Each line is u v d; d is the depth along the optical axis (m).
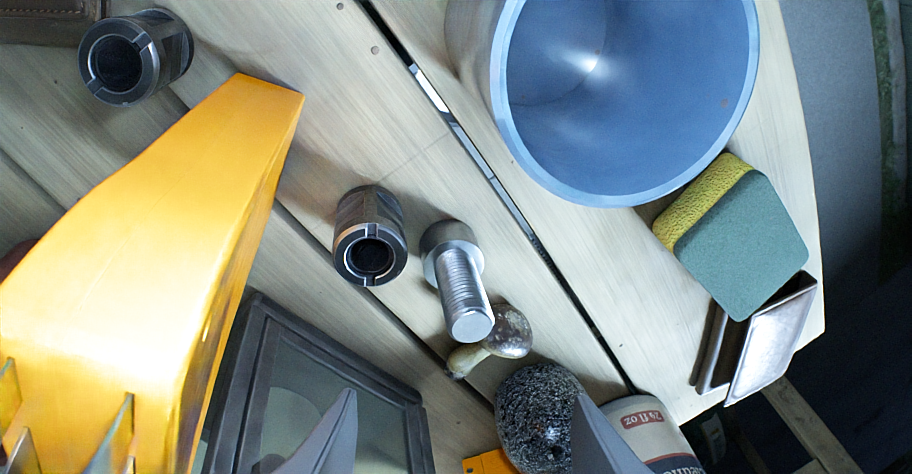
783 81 0.221
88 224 0.070
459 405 0.316
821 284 0.319
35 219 0.198
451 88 0.202
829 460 0.602
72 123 0.179
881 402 2.227
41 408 0.055
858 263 1.454
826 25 0.949
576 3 0.183
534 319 0.283
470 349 0.269
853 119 1.111
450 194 0.230
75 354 0.053
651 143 0.148
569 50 0.194
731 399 0.332
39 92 0.168
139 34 0.134
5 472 0.050
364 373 0.268
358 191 0.213
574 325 0.291
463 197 0.232
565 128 0.178
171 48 0.155
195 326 0.066
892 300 1.646
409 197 0.227
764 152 0.244
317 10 0.176
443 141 0.215
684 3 0.131
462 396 0.311
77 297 0.059
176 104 0.189
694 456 0.301
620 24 0.178
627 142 0.155
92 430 0.059
